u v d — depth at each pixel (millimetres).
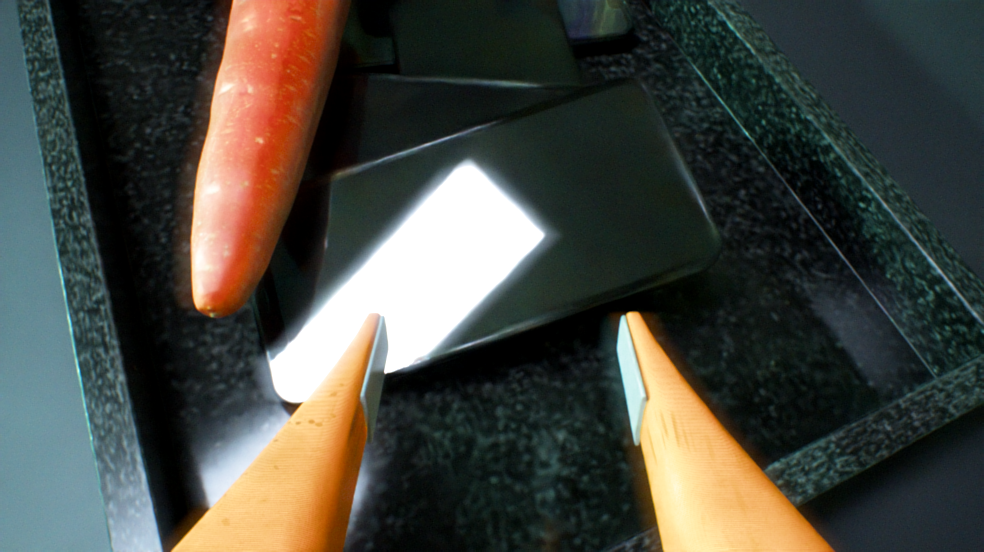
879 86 319
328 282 211
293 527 117
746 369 226
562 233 210
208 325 221
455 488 201
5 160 264
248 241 187
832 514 219
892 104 313
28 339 229
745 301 239
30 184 260
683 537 117
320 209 219
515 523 197
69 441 214
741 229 254
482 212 214
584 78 286
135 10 288
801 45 329
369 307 208
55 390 221
